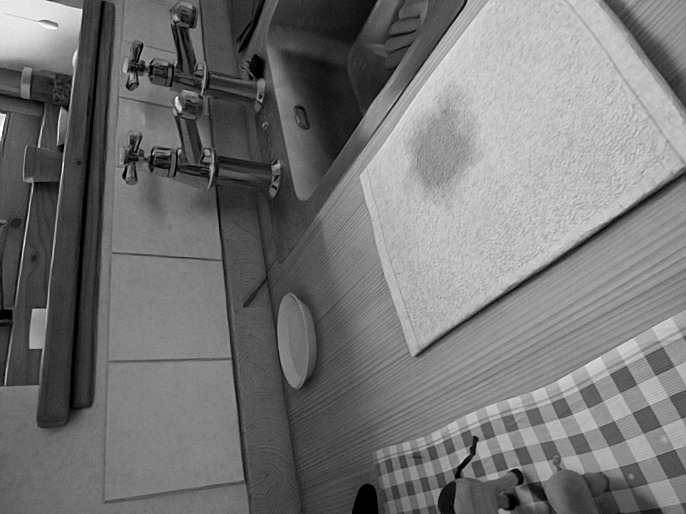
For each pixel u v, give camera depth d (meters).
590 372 0.263
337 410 0.505
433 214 0.386
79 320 0.562
